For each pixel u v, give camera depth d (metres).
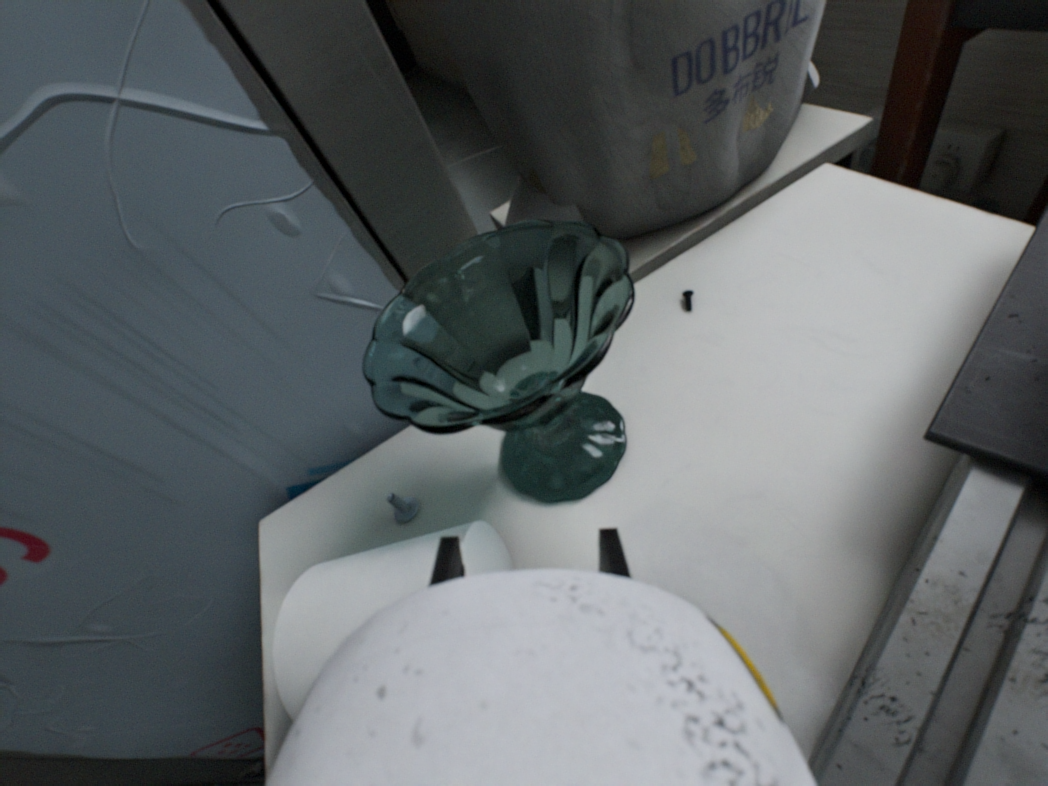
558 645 0.058
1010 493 0.148
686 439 0.243
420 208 0.245
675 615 0.067
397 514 0.274
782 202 0.325
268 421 0.285
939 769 0.123
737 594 0.193
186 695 0.425
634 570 0.213
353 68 0.197
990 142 0.691
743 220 0.328
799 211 0.314
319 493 0.313
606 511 0.234
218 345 0.244
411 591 0.169
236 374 0.258
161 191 0.195
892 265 0.262
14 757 0.378
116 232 0.197
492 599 0.066
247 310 0.239
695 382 0.262
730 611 0.190
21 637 0.307
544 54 0.244
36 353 0.212
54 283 0.199
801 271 0.282
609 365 0.291
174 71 0.175
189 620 0.365
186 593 0.346
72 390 0.228
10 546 0.265
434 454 0.298
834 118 0.353
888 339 0.236
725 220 0.338
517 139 0.308
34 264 0.193
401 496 0.287
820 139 0.343
